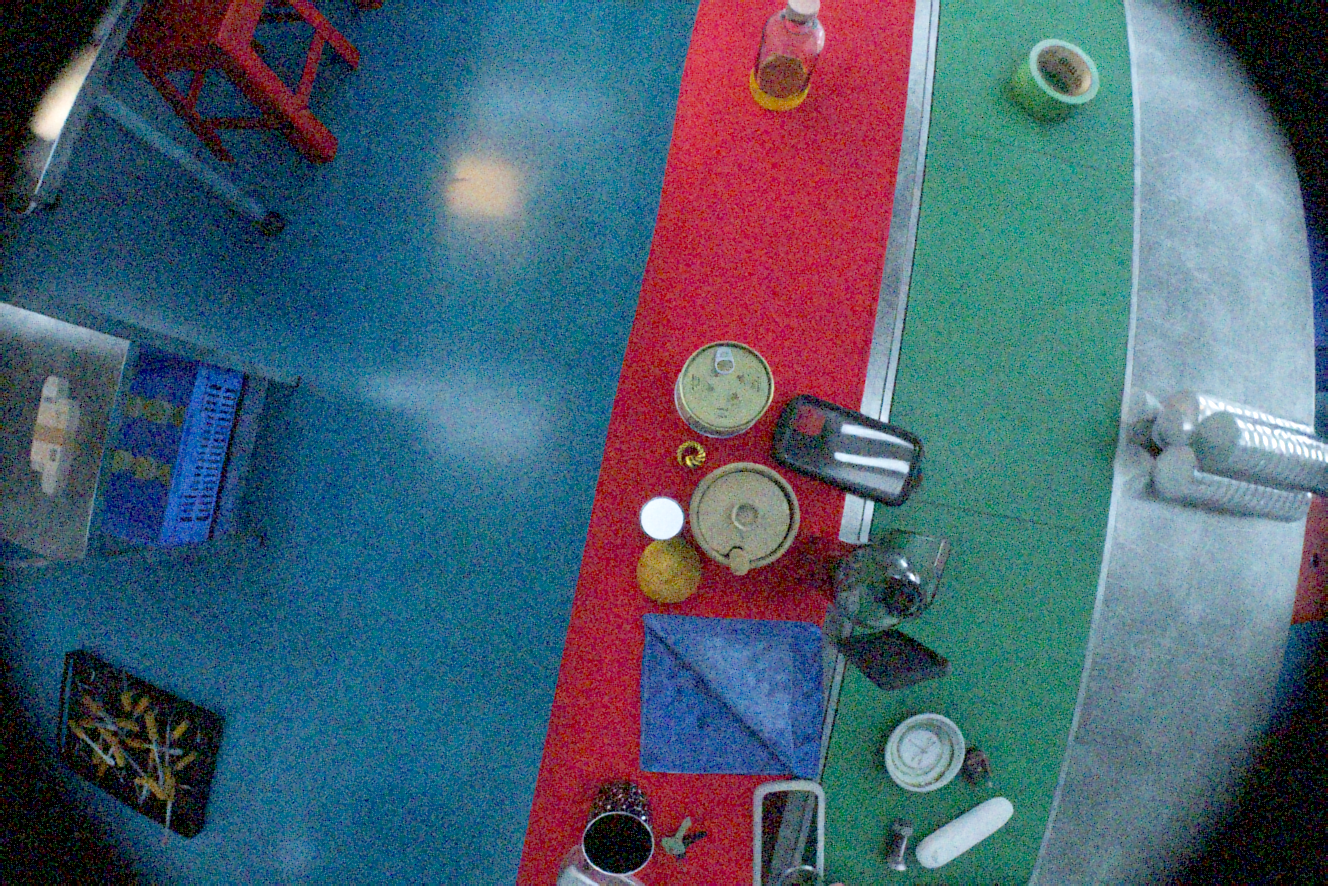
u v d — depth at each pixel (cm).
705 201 73.8
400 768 141.8
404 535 146.9
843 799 68.0
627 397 74.7
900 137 75.2
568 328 151.5
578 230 153.7
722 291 73.2
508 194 154.5
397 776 141.7
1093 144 75.3
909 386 72.3
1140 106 76.1
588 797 67.8
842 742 68.6
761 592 70.2
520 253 153.1
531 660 144.4
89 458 96.4
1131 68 76.6
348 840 140.0
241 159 155.6
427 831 140.5
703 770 67.7
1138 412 72.3
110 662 143.5
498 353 150.9
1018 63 76.3
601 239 153.5
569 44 158.5
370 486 147.9
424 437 149.0
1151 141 75.7
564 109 156.7
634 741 68.6
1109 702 69.1
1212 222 74.7
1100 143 75.3
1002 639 69.6
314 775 141.5
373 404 149.7
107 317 89.5
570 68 157.8
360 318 151.6
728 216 73.9
